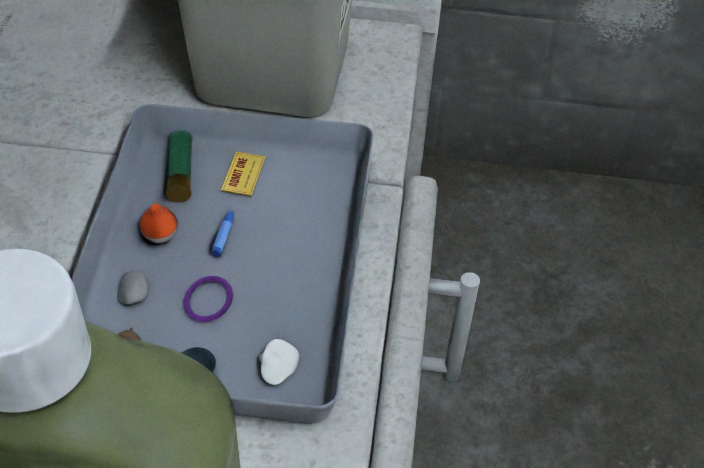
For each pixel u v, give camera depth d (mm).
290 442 715
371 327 785
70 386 452
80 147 913
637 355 1880
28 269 443
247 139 912
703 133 2065
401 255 1014
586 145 2136
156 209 807
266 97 929
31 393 436
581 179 2190
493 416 1785
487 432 1763
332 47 881
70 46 1010
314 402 735
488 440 1753
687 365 1868
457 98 2086
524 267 2018
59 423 456
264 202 867
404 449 866
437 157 2225
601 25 1903
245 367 754
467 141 2173
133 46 1012
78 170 892
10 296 433
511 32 1941
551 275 2006
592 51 1949
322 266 821
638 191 2170
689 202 2152
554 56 1971
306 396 738
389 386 908
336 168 897
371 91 973
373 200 876
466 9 1919
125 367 484
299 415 709
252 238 839
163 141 915
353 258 794
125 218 851
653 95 2010
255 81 915
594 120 2081
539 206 2132
